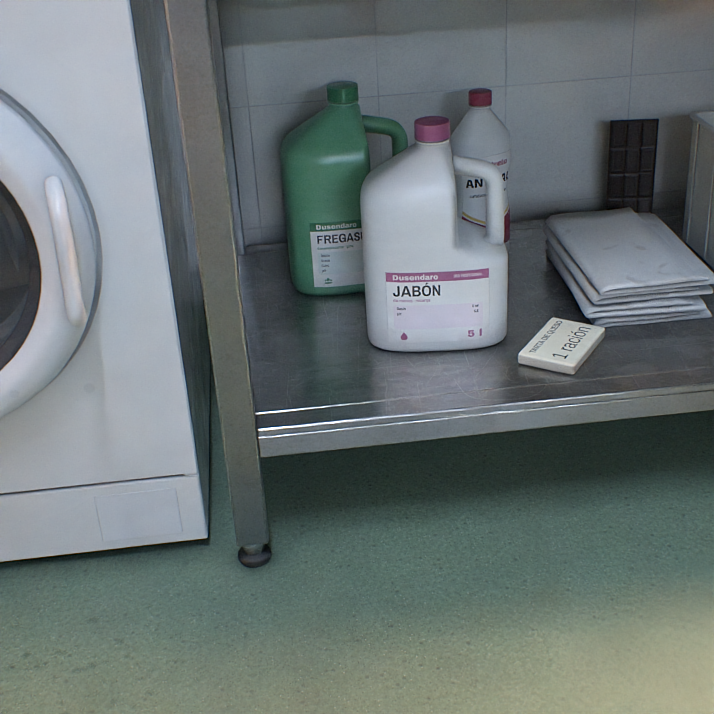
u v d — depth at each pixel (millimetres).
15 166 1118
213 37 1599
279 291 1634
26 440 1321
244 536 1367
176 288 1319
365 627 1289
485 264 1390
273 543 1434
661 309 1472
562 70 1743
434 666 1230
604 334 1455
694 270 1477
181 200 1554
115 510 1385
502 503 1487
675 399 1353
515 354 1432
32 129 1135
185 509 1398
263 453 1317
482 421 1334
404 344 1441
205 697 1205
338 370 1417
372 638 1273
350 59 1694
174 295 1282
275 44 1670
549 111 1772
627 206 1786
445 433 1336
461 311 1416
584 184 1838
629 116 1792
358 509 1490
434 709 1175
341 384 1385
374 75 1710
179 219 1480
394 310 1419
